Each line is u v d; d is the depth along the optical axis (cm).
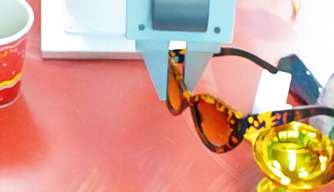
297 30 103.2
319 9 107.3
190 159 83.6
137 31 63.7
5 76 82.8
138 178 80.8
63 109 87.3
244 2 106.8
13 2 84.2
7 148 82.0
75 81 91.0
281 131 80.3
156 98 90.3
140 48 66.2
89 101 88.7
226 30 63.6
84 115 86.9
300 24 104.3
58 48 92.8
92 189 79.0
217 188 80.9
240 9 105.4
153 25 61.7
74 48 93.1
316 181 77.7
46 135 84.0
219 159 84.1
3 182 78.5
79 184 79.4
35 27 97.8
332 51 100.5
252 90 93.2
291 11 106.3
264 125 61.9
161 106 89.4
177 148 84.6
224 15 63.0
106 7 92.9
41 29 97.6
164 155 83.6
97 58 94.2
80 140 84.0
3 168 79.9
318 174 78.4
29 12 82.1
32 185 78.6
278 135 80.3
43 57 93.2
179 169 82.4
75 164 81.3
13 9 84.7
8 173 79.5
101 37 95.2
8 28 86.4
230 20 63.2
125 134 85.4
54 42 93.5
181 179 81.3
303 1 108.4
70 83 90.7
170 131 86.5
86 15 94.7
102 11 93.4
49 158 81.6
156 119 87.7
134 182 80.3
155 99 90.2
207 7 60.8
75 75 91.8
